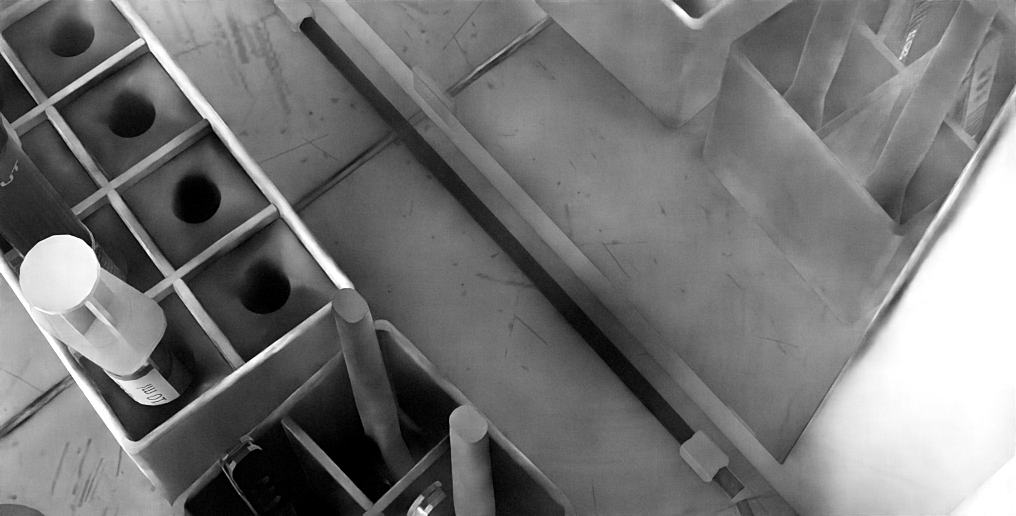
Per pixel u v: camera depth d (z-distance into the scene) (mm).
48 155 429
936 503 357
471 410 309
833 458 394
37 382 465
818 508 428
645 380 458
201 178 428
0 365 467
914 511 371
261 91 505
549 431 459
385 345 409
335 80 506
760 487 452
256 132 499
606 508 450
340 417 425
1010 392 293
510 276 479
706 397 447
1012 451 308
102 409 395
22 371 467
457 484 347
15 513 414
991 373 294
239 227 417
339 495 401
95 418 461
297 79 507
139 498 451
